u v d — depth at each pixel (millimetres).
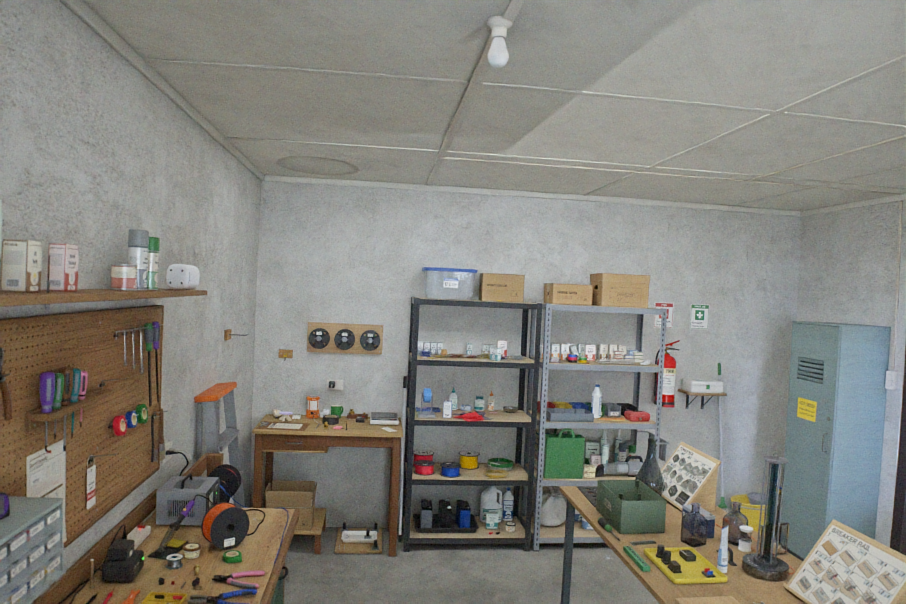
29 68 1520
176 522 2195
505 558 4335
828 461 4125
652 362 5010
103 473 2024
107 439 2050
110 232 2067
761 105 2431
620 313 4972
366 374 4758
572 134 3058
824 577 2015
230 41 2030
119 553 1910
